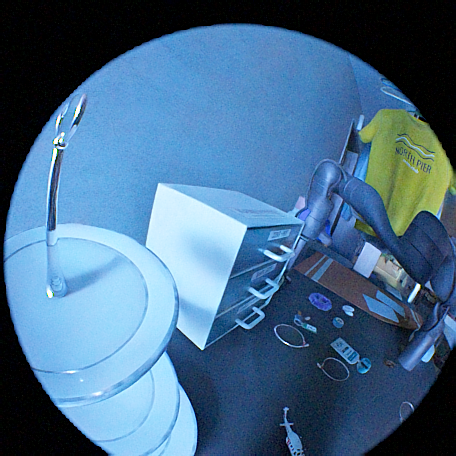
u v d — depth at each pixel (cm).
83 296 10.6
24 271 8.8
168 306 11.6
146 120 31.4
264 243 51.3
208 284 33.6
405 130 54.2
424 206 57.3
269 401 31.2
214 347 40.0
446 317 128.2
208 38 25.6
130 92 24.8
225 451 20.3
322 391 35.4
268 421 27.1
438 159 48.1
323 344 50.4
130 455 8.6
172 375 18.2
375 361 47.6
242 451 20.8
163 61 24.3
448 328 116.8
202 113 40.3
